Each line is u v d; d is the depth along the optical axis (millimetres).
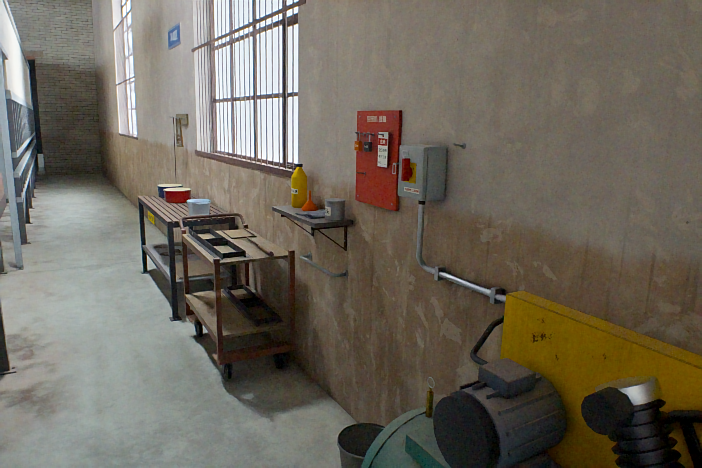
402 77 2011
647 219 1226
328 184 2624
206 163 4588
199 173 4832
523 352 1403
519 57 1512
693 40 1094
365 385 2488
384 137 2093
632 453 962
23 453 2256
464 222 1786
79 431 2441
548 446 1269
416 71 1933
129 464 2219
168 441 2393
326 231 2691
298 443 2411
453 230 1839
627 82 1235
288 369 3136
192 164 5036
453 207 1828
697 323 1144
